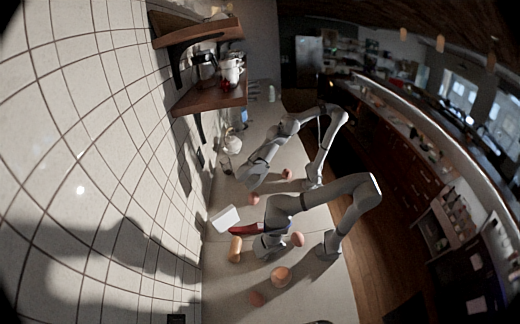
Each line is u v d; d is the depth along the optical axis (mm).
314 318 407
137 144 348
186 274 468
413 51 3817
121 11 172
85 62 135
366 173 328
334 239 501
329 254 520
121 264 207
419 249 1055
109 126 242
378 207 1618
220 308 466
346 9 2003
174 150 571
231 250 633
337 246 515
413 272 897
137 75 322
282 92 4629
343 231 440
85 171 172
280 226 386
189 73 723
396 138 1521
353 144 2564
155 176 426
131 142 323
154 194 408
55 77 77
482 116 1660
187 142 703
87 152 178
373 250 1250
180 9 490
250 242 706
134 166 330
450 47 2016
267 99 1962
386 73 4569
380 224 1449
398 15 1251
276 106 1778
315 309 437
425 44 3092
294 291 514
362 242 1350
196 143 821
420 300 621
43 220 63
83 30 96
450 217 662
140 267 261
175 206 527
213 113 1226
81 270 103
